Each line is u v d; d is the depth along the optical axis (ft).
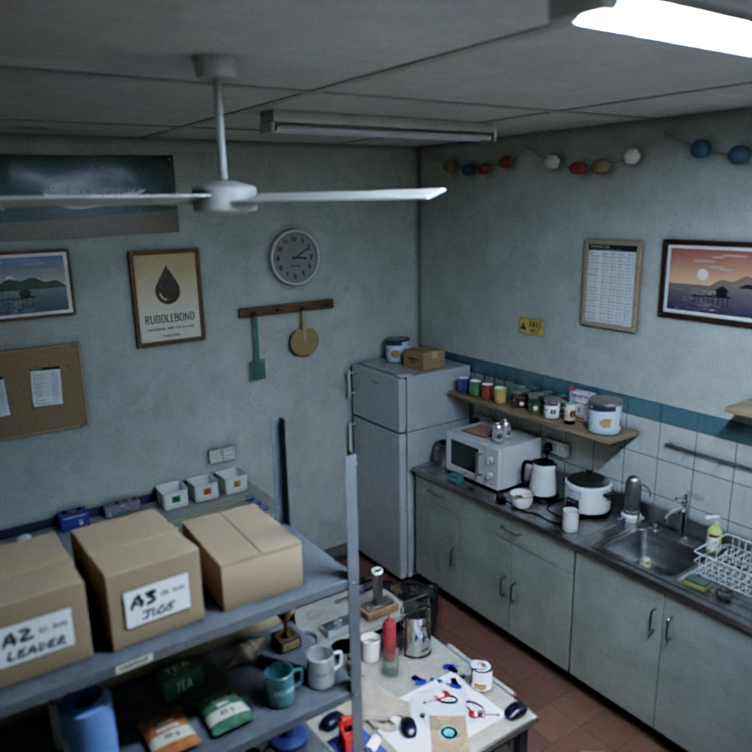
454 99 8.614
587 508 12.318
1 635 4.783
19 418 12.251
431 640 9.681
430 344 16.716
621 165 11.771
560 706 11.829
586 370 13.028
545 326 13.683
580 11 3.631
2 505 12.410
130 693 6.506
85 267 12.440
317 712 6.285
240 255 14.044
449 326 16.045
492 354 15.024
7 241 11.674
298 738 7.377
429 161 15.742
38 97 7.803
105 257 12.599
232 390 14.505
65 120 9.900
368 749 7.737
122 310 12.943
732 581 9.947
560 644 12.225
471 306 15.336
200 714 6.219
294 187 14.429
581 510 12.372
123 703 6.376
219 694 6.341
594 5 3.559
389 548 15.816
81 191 12.157
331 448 16.197
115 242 12.647
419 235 16.431
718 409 11.021
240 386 14.591
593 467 13.239
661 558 11.729
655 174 11.289
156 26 4.826
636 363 12.120
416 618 9.166
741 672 9.483
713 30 4.126
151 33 5.018
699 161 10.663
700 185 10.708
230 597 5.737
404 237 16.234
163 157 12.830
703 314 10.938
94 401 12.969
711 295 10.785
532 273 13.749
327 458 16.187
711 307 10.814
